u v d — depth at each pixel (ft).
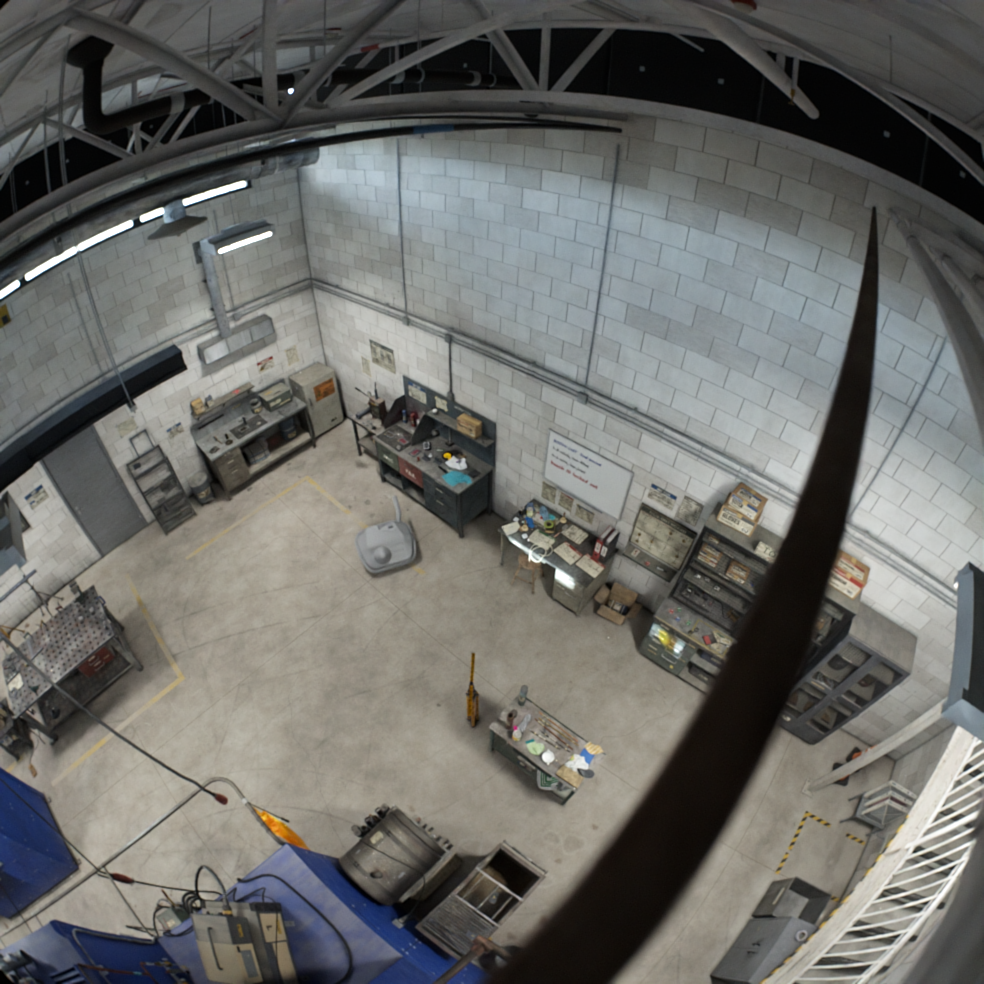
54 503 16.590
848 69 1.739
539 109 7.639
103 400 5.973
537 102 7.528
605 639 18.730
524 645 18.480
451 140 13.419
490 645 18.433
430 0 6.892
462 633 18.769
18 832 6.760
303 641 18.034
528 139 11.870
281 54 11.152
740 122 4.082
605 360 14.713
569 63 9.711
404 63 3.892
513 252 14.631
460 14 8.503
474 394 19.757
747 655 0.442
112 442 18.300
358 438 25.399
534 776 14.091
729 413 12.800
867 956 4.910
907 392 8.908
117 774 12.636
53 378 14.482
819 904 9.493
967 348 0.948
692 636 15.501
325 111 4.897
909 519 10.244
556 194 12.464
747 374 11.816
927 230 2.750
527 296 15.290
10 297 11.059
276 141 17.344
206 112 13.934
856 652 11.691
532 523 19.724
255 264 20.276
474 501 21.913
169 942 5.293
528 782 14.610
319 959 6.060
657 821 0.328
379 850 9.628
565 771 12.518
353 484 24.552
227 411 22.983
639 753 15.327
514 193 13.294
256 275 20.639
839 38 4.062
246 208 18.274
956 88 2.775
